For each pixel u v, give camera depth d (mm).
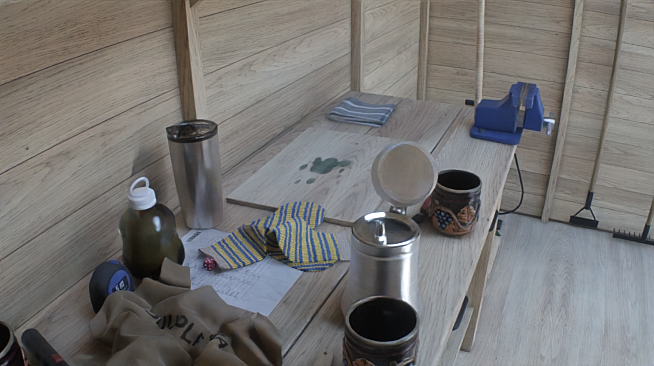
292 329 707
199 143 852
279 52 1300
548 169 2493
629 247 2361
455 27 2383
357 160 1161
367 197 1012
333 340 687
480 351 1815
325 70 1567
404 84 2356
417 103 1544
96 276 706
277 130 1373
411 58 2385
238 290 782
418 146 702
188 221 928
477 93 1968
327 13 1501
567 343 1818
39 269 743
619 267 2221
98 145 819
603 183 2396
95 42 764
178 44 936
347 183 1064
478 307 1710
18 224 693
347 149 1214
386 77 2104
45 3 657
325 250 861
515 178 2590
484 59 2394
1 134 639
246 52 1166
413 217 955
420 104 1536
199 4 977
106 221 868
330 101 1645
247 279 806
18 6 616
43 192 729
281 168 1128
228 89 1133
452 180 935
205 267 821
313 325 714
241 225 948
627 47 2075
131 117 878
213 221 933
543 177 2522
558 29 2181
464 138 1304
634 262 2249
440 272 817
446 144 1269
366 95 1612
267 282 800
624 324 1882
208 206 912
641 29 2012
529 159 2514
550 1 2141
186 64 949
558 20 2163
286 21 1298
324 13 1483
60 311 724
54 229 761
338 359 656
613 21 2054
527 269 2244
